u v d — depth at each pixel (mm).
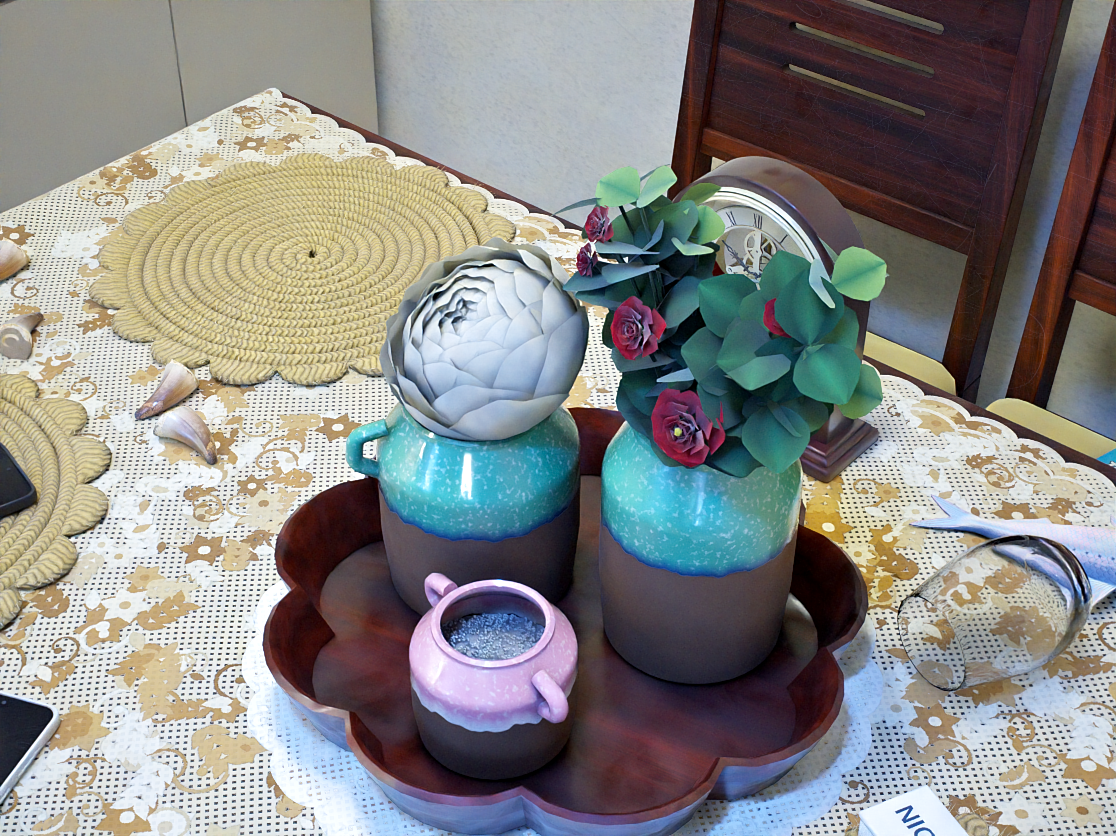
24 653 1099
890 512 1212
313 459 1254
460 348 1003
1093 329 1951
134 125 2243
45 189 2175
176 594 1142
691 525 983
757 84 1906
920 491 1230
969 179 1784
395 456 1052
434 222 1497
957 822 959
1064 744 1045
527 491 1038
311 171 1564
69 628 1117
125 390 1319
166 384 1293
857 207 1875
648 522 993
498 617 1042
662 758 1022
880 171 1847
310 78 2456
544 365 990
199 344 1353
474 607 1040
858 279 905
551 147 2399
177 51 2250
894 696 1074
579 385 1327
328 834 986
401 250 1462
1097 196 1698
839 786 1016
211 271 1436
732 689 1066
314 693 1056
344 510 1151
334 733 1012
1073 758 1036
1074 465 1253
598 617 1115
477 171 2528
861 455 1262
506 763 992
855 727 1053
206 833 988
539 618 1037
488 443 1027
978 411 1305
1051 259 1741
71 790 1012
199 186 1545
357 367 1334
